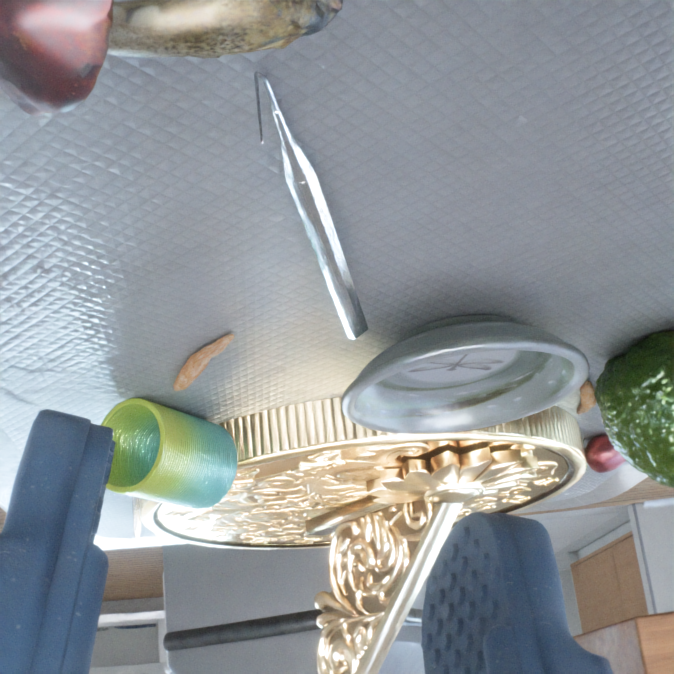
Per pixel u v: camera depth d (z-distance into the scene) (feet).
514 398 1.263
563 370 1.174
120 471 1.288
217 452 1.297
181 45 0.546
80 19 0.468
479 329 1.043
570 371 1.158
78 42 0.472
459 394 1.277
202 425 1.303
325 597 1.700
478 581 0.433
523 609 0.398
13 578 0.321
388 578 1.592
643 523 13.232
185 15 0.536
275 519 1.737
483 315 1.115
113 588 15.533
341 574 1.686
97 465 0.380
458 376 1.234
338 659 1.651
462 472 1.434
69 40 0.472
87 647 0.318
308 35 0.588
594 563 15.857
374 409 1.231
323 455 1.378
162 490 1.236
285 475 1.448
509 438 1.385
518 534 0.432
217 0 0.537
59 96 0.494
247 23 0.545
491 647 0.384
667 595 12.832
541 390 1.232
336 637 1.672
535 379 1.229
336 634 1.673
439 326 1.110
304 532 1.900
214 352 1.102
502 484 1.553
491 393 1.272
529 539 0.431
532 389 1.242
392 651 4.594
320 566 4.512
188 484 1.259
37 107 0.512
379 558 1.612
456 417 1.291
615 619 15.010
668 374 1.154
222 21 0.540
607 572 15.282
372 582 1.624
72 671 0.307
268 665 4.479
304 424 1.338
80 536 0.349
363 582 1.640
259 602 4.610
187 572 4.867
